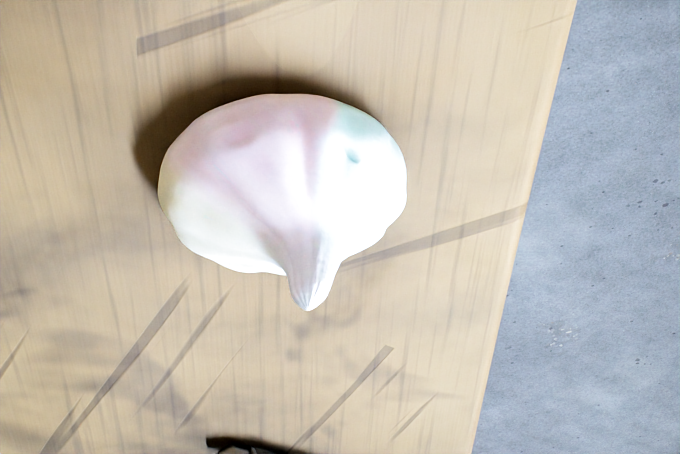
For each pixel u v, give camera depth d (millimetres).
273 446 242
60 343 203
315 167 156
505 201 196
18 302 193
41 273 189
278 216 155
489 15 165
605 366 1705
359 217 160
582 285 1543
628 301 1589
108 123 167
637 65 1255
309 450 245
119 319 201
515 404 1743
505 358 1644
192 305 202
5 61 156
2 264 186
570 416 1797
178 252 191
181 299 200
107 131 168
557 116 1291
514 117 181
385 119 176
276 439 240
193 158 160
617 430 1854
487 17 165
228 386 222
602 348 1667
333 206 157
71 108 164
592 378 1724
